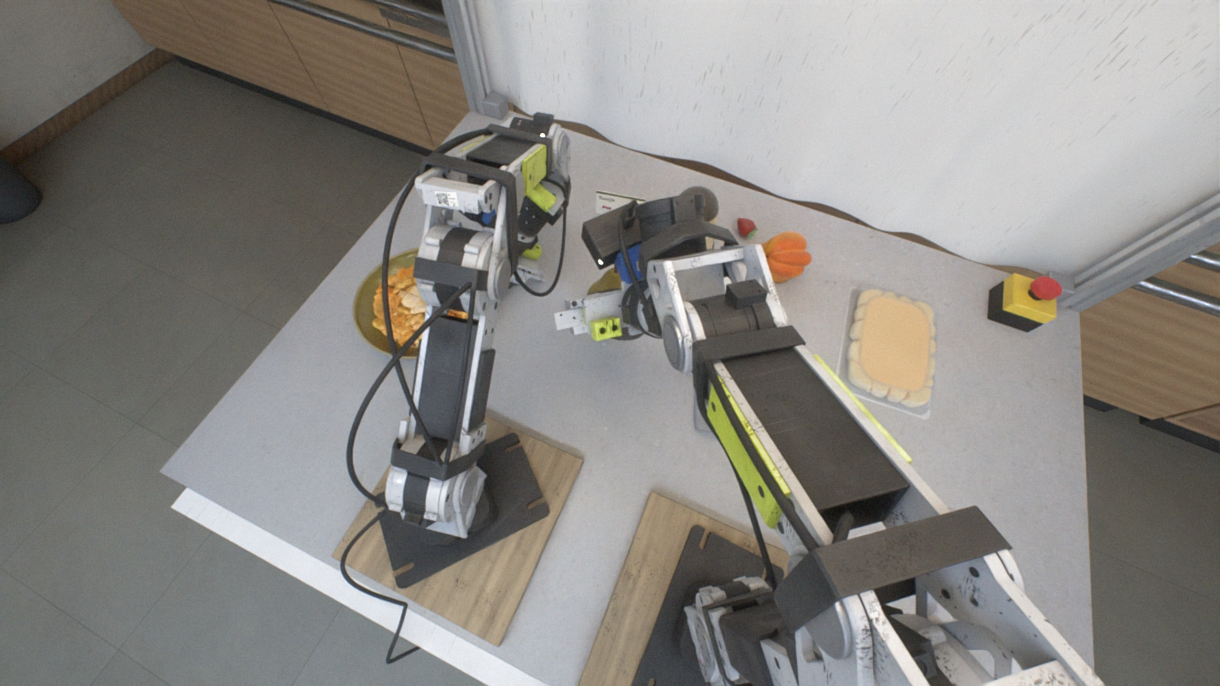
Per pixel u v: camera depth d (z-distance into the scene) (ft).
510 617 1.824
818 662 0.680
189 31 6.579
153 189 6.544
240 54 6.508
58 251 6.035
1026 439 2.256
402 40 3.659
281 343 2.400
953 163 2.352
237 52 6.499
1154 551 4.681
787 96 2.432
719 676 1.404
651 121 2.871
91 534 4.540
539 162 1.650
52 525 4.569
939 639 0.693
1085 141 2.036
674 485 2.121
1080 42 1.802
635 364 2.390
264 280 5.903
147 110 7.270
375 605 1.891
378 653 4.155
